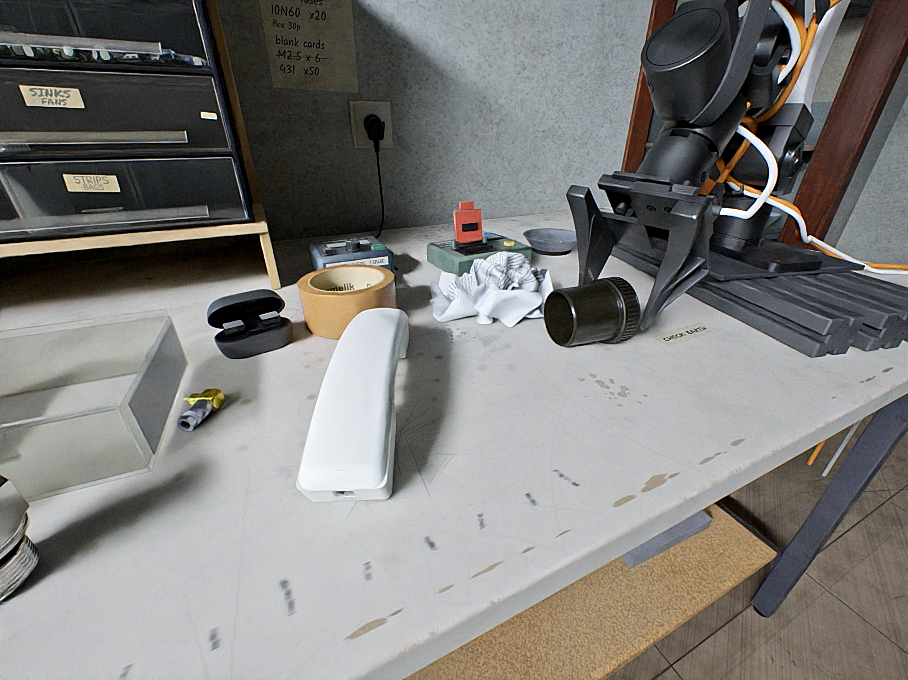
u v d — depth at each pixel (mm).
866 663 771
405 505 223
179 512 219
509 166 924
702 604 694
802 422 285
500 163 910
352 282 463
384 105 744
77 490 233
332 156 753
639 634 653
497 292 402
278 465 250
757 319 410
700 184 337
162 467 248
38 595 180
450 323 432
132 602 177
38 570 190
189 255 670
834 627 827
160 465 250
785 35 317
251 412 297
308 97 696
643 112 1009
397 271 592
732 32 297
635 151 1052
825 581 911
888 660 775
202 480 239
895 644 801
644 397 312
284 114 692
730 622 836
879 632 818
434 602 177
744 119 365
